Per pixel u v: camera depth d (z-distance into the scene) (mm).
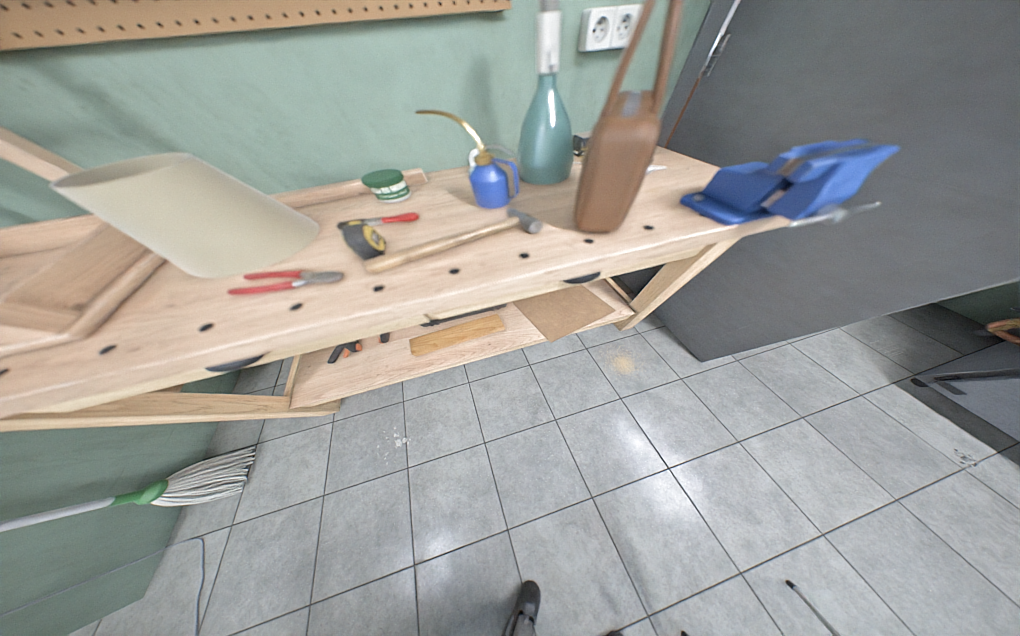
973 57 319
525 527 716
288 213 425
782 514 699
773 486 741
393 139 559
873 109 404
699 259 586
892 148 293
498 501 760
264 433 944
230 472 805
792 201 333
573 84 562
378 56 436
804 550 650
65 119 401
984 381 721
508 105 563
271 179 562
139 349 299
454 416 941
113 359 291
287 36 389
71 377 277
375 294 338
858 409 867
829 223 326
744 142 587
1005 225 339
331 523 751
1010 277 350
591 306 985
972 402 756
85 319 320
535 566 662
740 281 725
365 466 847
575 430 880
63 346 310
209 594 667
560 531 705
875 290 478
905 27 354
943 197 374
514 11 434
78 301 329
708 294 851
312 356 914
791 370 976
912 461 760
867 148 297
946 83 341
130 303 359
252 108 450
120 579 650
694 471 778
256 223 374
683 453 813
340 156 560
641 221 419
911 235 414
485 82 513
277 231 398
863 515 688
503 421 917
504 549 688
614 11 451
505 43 468
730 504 721
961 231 371
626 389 967
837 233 497
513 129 614
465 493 779
